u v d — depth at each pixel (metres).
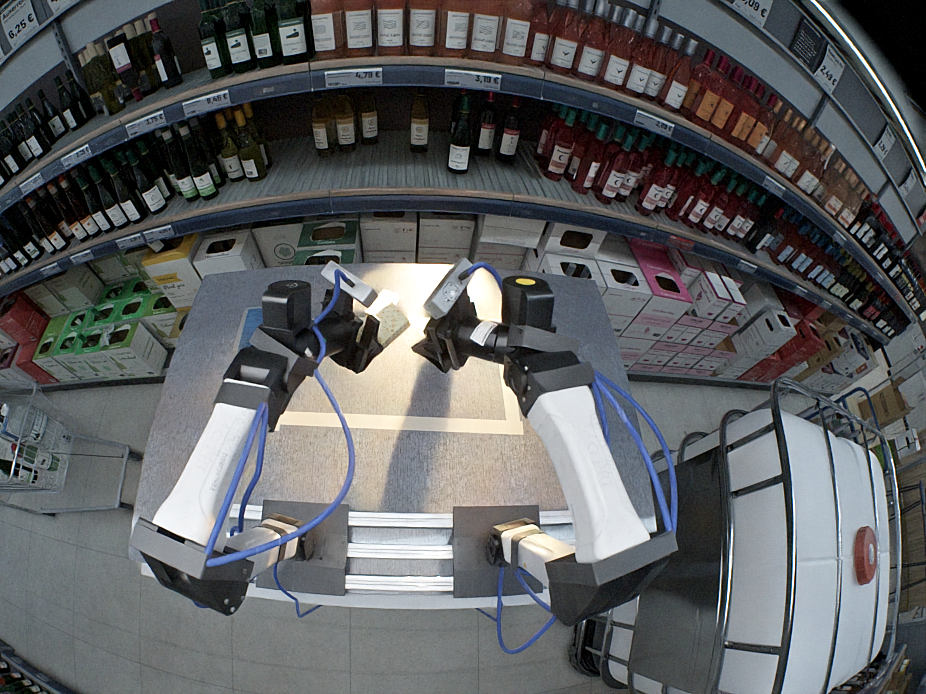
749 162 0.613
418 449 0.814
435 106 1.137
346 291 0.449
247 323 0.953
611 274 1.224
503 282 0.386
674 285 1.291
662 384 1.942
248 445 0.314
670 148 0.841
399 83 0.647
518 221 1.148
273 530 0.502
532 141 1.259
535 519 0.715
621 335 1.472
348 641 1.418
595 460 0.309
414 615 1.469
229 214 1.026
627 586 0.295
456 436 0.826
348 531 0.741
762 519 0.589
